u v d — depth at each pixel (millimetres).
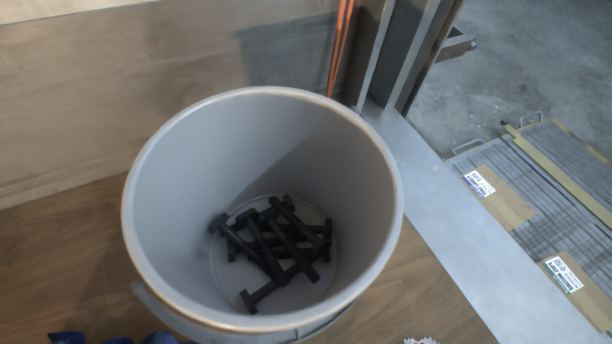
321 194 493
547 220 1137
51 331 411
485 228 541
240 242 453
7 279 446
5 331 408
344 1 425
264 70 522
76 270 459
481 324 447
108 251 478
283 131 419
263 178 504
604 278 1018
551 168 1279
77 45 363
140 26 377
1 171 449
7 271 452
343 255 442
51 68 370
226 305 381
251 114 389
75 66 380
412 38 550
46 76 374
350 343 423
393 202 286
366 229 355
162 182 330
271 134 424
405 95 751
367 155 349
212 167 417
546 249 1067
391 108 711
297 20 473
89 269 461
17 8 314
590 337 446
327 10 483
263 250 446
